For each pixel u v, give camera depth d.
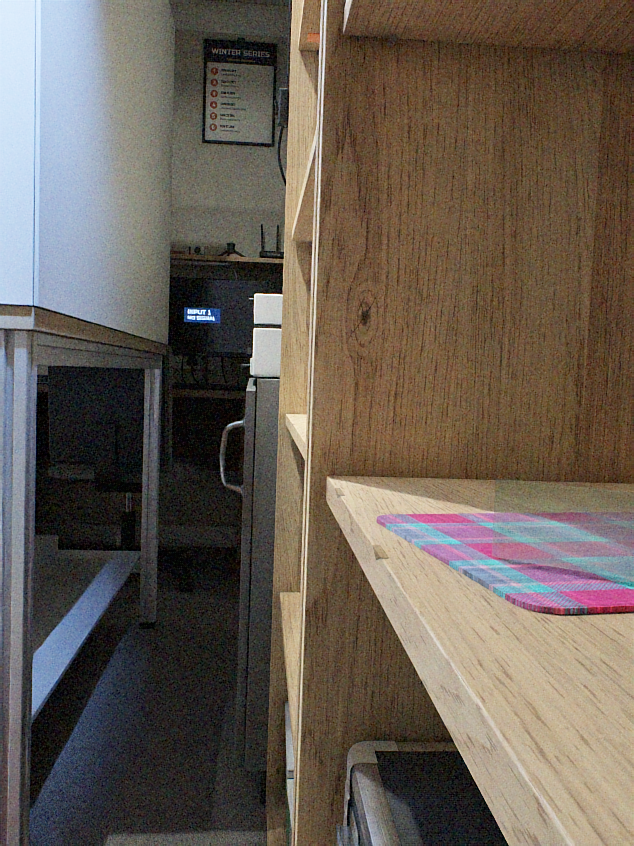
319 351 0.543
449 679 0.195
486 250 0.547
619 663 0.198
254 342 1.426
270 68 3.453
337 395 0.546
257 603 1.422
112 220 1.483
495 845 0.437
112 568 2.219
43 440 3.434
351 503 0.430
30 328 1.013
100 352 1.492
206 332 3.226
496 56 0.538
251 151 3.476
